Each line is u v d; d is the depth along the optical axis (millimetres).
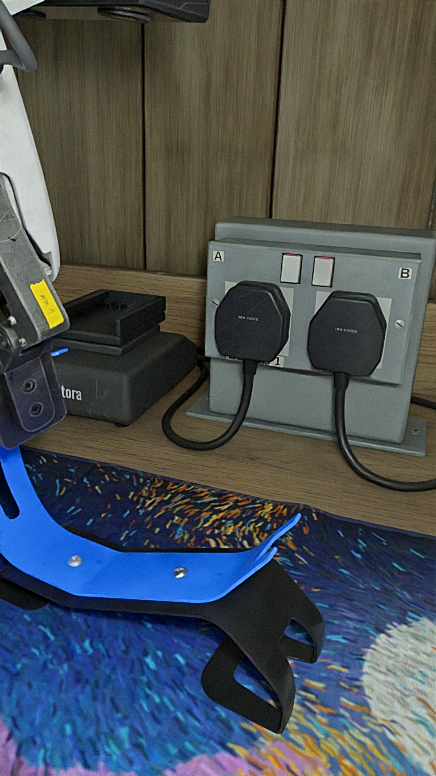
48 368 250
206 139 591
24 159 182
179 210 626
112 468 421
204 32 557
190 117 589
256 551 248
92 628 281
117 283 651
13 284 184
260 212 599
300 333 418
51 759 219
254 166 585
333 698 249
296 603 258
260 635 234
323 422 480
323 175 567
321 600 304
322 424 481
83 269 658
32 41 612
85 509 373
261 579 254
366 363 386
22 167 182
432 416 531
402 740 232
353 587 315
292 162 572
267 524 364
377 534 360
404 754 227
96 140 627
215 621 228
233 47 554
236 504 385
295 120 558
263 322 399
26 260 187
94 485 399
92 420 497
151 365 498
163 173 617
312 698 249
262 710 240
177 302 636
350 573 325
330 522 369
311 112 551
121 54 588
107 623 284
